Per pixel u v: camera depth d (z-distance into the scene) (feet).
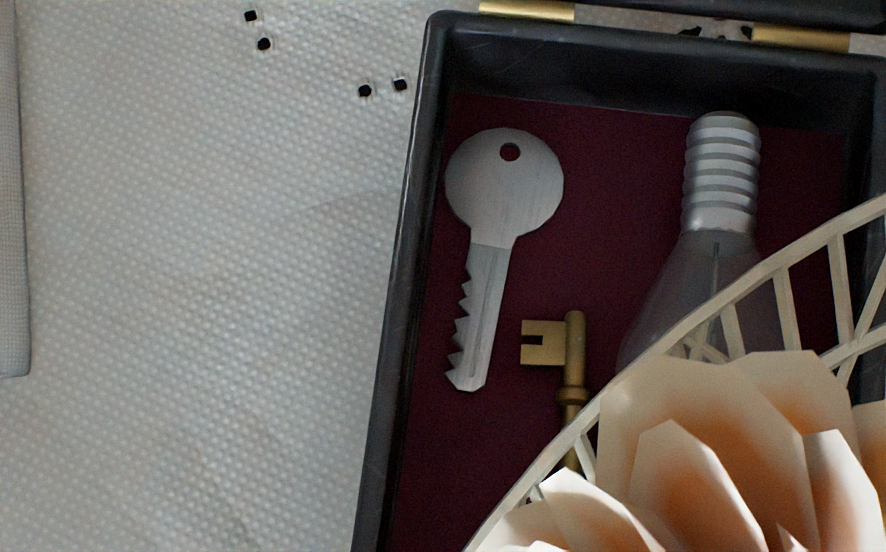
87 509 1.181
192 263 1.239
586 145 1.249
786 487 0.769
